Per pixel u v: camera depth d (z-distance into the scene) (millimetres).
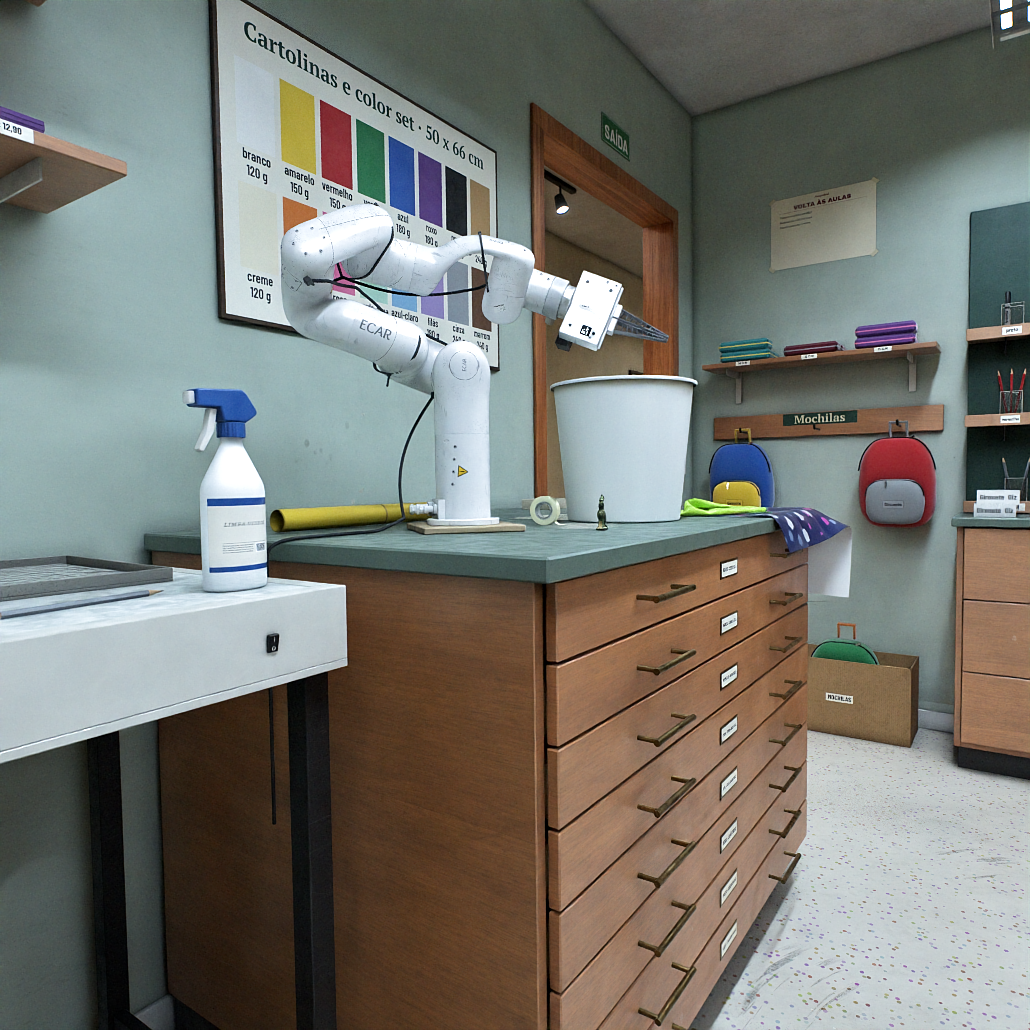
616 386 1379
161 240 1339
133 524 1306
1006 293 2658
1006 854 1978
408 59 1858
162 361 1345
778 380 3239
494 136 2159
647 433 1391
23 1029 1175
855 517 3086
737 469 3192
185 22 1370
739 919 1431
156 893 1352
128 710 684
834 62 2973
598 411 1398
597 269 5196
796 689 1760
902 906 1746
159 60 1331
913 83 2892
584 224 4541
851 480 3088
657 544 1054
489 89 2136
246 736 1176
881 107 2959
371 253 1221
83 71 1225
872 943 1610
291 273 1168
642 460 1397
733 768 1385
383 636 988
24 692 613
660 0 2573
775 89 3175
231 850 1215
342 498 1704
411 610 956
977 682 2470
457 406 1228
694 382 1442
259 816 1166
